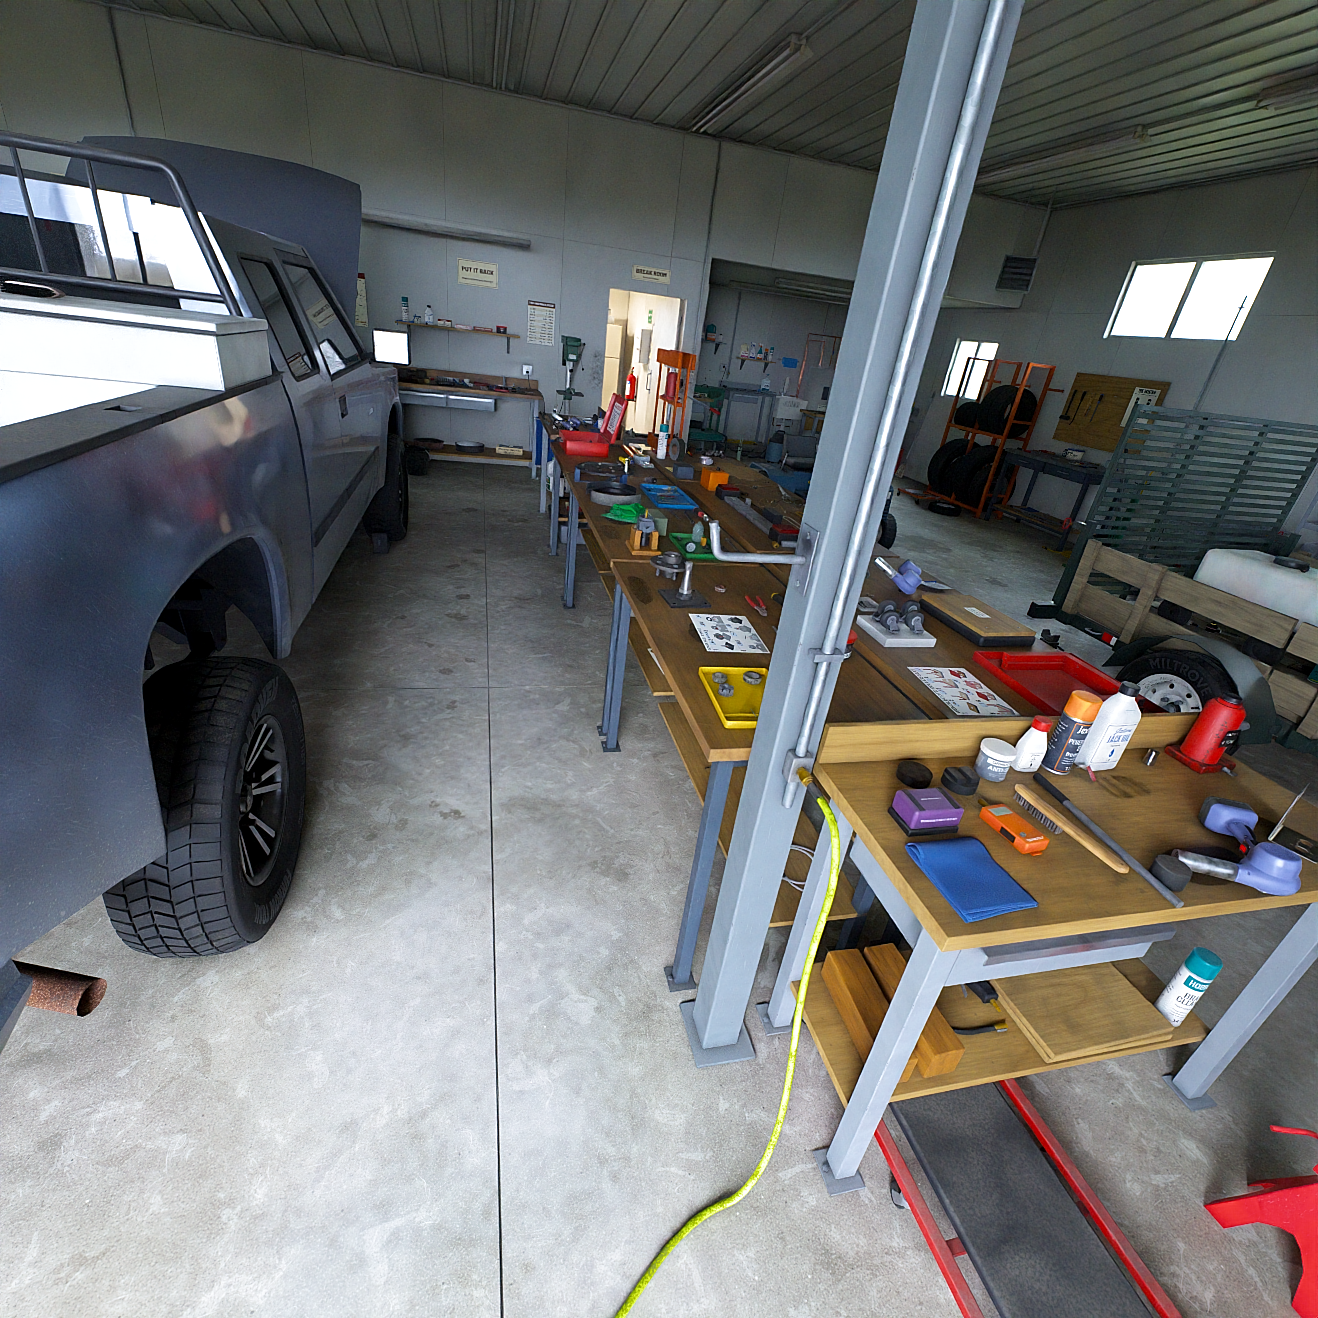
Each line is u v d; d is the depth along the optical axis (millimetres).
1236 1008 1674
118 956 1800
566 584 4387
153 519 1288
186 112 6014
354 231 4244
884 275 950
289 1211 1352
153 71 5848
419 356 7326
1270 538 4329
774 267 7740
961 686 1951
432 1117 1536
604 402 10982
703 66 5270
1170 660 3219
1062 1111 1725
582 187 6952
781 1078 1714
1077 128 5549
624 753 2928
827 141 6735
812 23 4349
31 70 5682
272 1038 1653
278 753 2020
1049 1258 1340
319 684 3139
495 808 2506
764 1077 1711
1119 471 7216
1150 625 3523
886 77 5029
